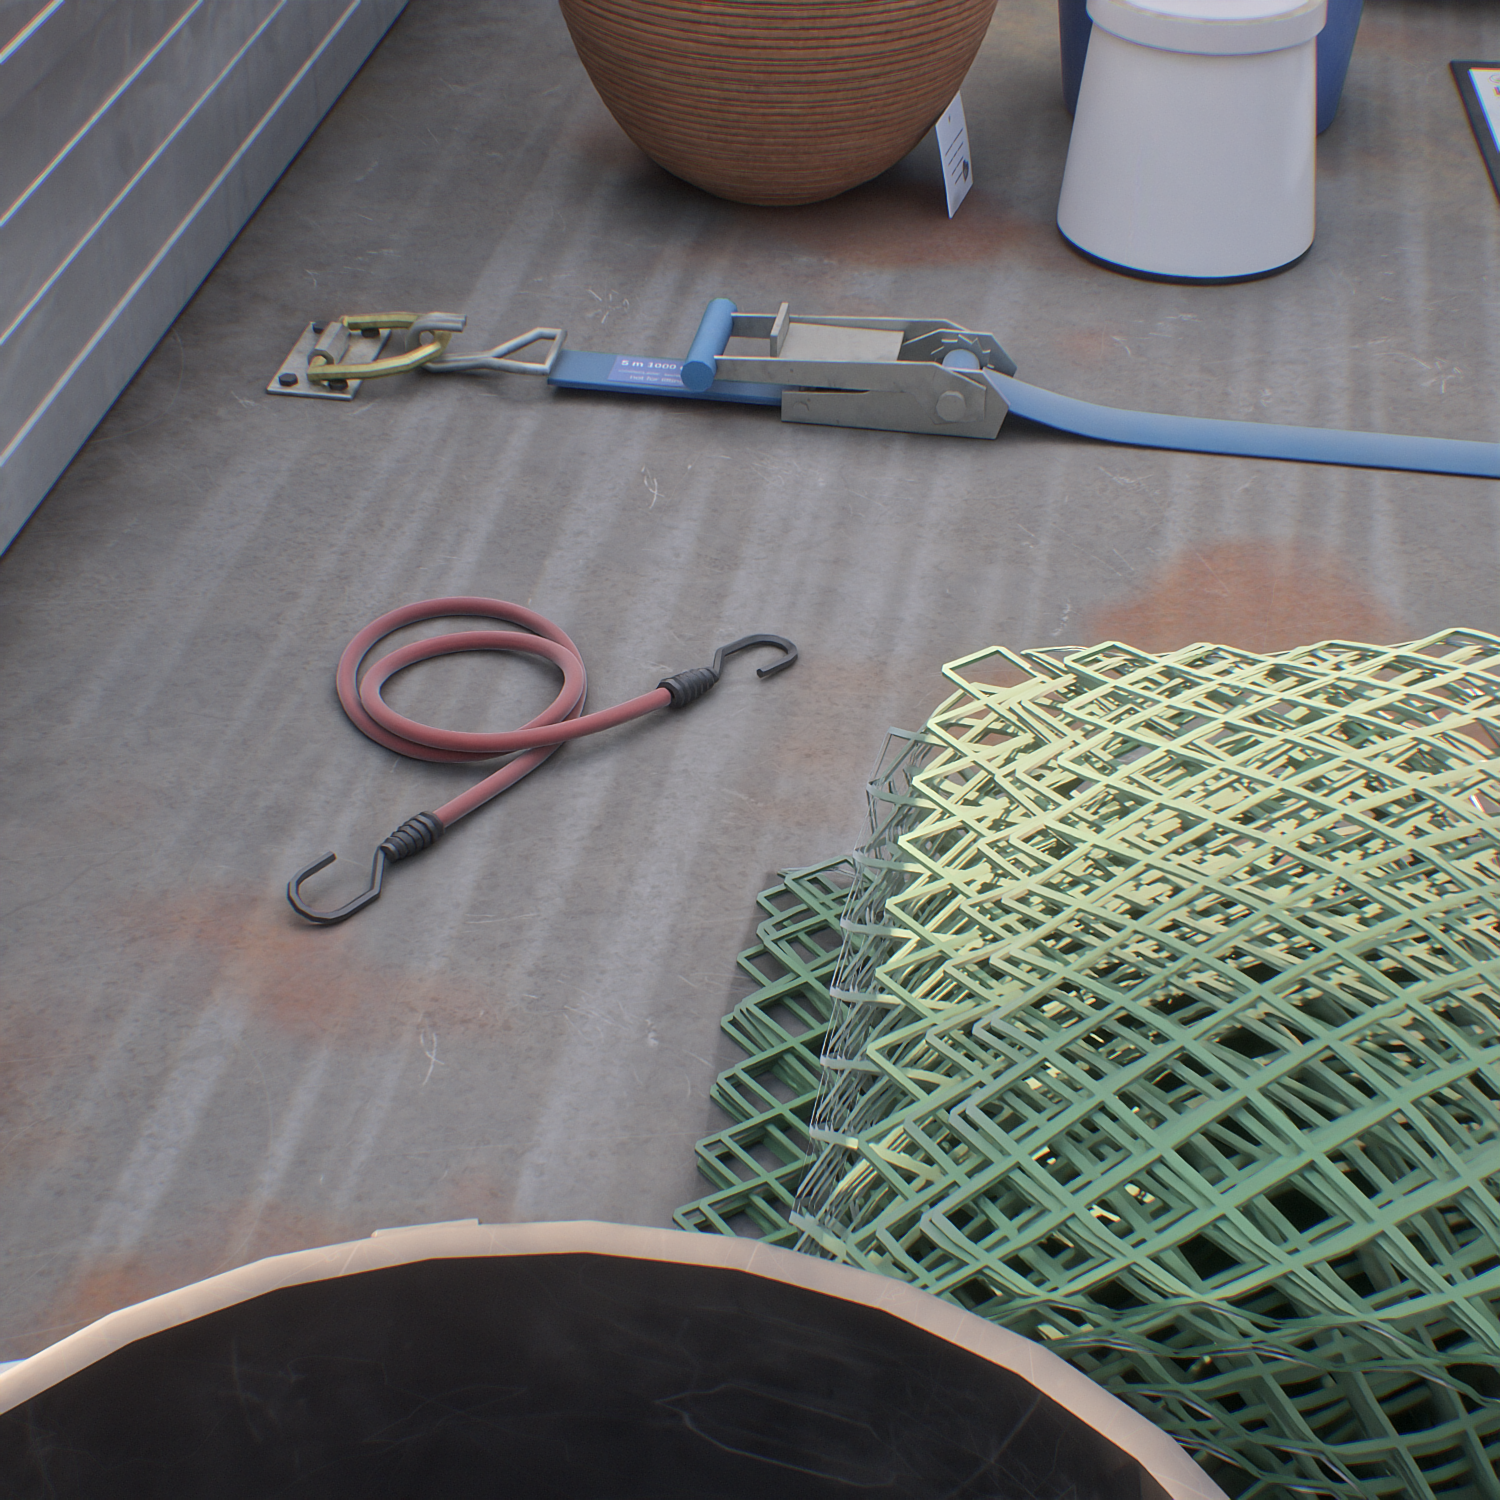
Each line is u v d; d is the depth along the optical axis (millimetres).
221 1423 672
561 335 1603
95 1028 1154
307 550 1453
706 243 1749
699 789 1292
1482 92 1948
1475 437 1566
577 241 1748
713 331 1569
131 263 1575
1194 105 1664
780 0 1641
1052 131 1893
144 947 1196
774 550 1460
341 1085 1128
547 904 1223
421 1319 681
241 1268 669
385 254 1730
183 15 1616
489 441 1546
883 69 1685
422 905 1221
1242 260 1706
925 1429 669
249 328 1649
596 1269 679
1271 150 1684
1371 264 1738
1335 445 1550
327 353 1595
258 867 1241
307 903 1221
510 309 1673
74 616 1400
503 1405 694
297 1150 1098
